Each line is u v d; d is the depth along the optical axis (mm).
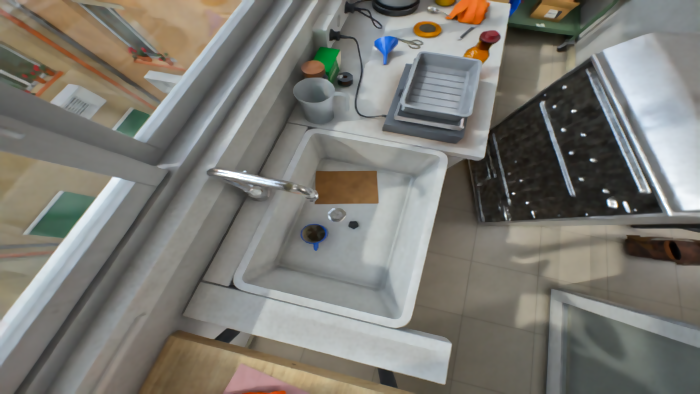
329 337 473
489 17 812
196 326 576
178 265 426
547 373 1134
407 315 487
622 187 675
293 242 748
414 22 804
